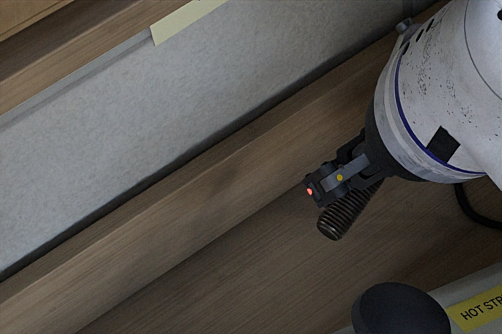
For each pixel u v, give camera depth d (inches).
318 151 42.60
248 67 39.38
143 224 39.12
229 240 42.14
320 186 35.73
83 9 21.46
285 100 40.74
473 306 31.58
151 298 41.14
